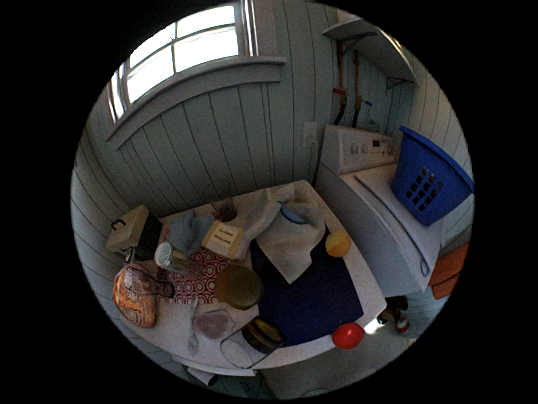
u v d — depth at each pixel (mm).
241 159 417
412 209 185
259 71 198
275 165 482
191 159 344
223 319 138
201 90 190
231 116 294
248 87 239
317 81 252
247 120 320
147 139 210
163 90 124
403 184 208
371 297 131
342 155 356
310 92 284
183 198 441
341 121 392
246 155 412
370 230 280
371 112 357
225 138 341
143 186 307
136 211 213
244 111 295
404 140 161
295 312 151
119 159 165
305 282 197
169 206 437
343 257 225
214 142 337
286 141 416
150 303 94
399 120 314
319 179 537
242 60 149
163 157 287
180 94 169
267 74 210
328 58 170
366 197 298
